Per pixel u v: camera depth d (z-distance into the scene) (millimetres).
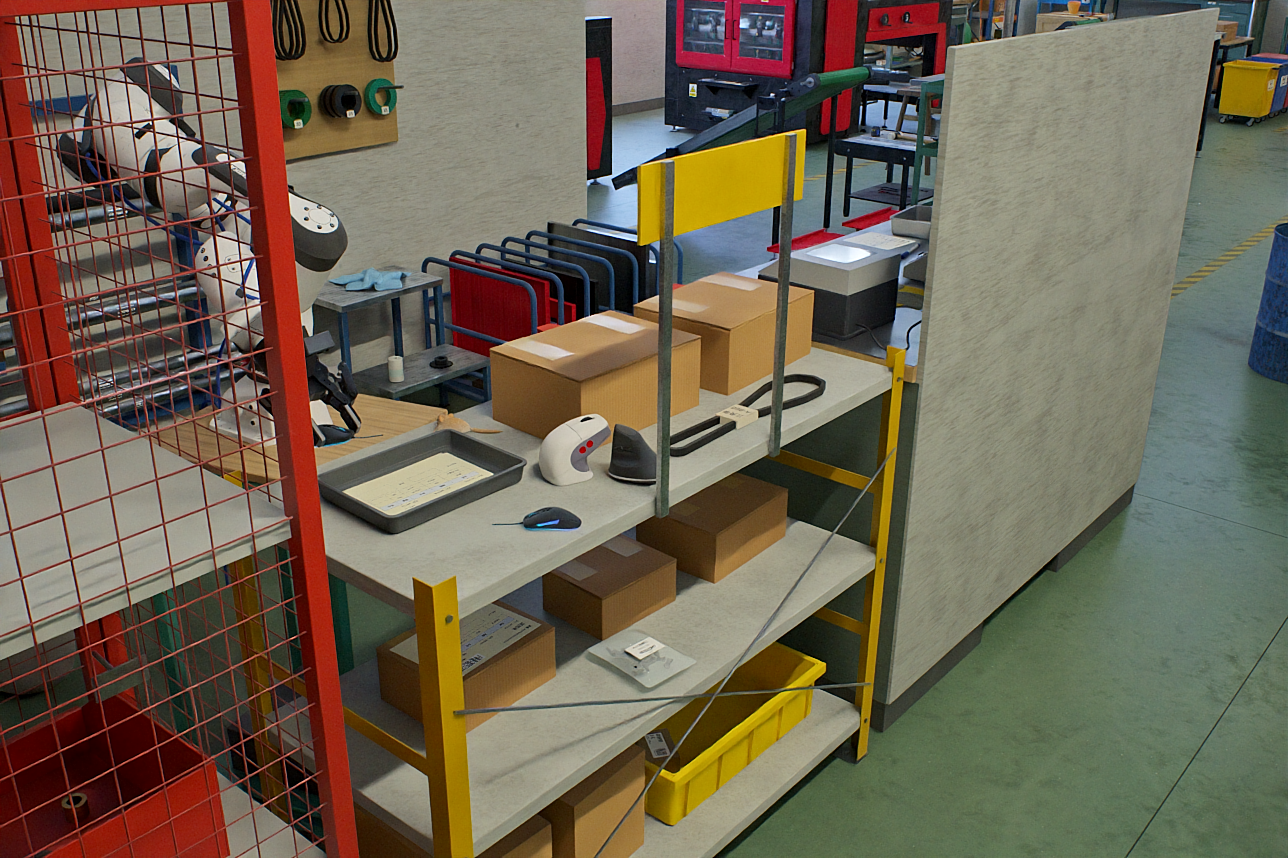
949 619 2962
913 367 2498
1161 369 5116
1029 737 2835
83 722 1754
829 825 2559
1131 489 3921
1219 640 3214
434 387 4853
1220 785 2676
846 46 9585
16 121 1555
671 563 2341
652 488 1917
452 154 4776
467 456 2009
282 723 2012
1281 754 2774
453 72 4673
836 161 9203
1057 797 2641
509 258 5161
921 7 10368
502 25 4798
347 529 1783
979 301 2616
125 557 1292
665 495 1882
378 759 1931
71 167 1861
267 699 2029
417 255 4774
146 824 1470
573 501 1873
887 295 2707
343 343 4219
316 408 2216
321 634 1433
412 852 2001
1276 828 2547
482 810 1824
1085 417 3356
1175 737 2834
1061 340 3058
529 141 5073
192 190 1767
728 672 2202
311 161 4293
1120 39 2856
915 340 2641
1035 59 2524
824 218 6978
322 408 2233
